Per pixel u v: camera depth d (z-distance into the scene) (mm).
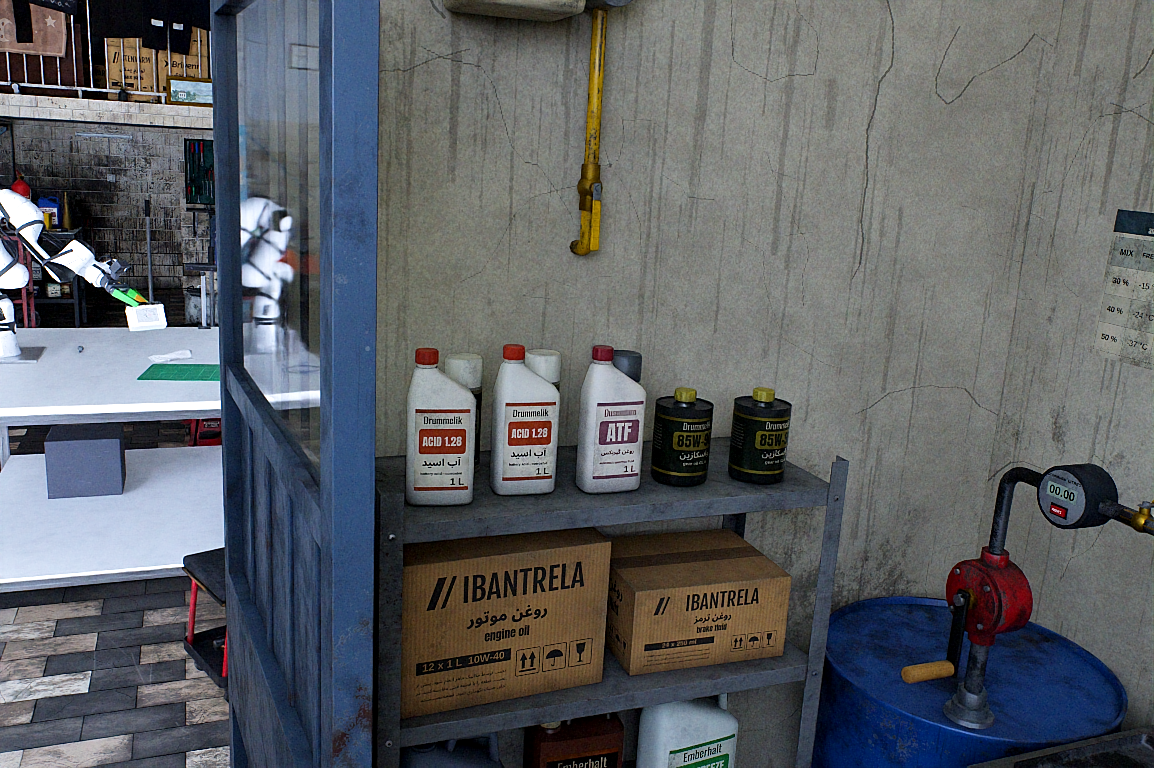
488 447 1826
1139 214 1913
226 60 1454
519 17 1610
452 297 1733
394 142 1635
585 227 1729
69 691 3228
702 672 1736
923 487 2240
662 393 1934
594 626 1651
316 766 1112
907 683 1865
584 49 1715
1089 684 1900
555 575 1595
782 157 1908
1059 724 1752
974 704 1733
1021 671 1935
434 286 1717
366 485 891
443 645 1540
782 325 1998
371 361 866
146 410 3518
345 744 942
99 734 3006
